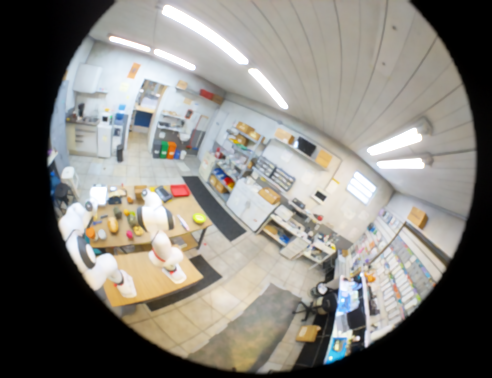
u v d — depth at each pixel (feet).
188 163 11.942
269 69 3.430
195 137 12.796
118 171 3.524
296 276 4.993
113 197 1.106
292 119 8.853
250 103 10.720
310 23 0.782
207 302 1.530
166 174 8.082
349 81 1.715
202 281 2.652
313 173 7.966
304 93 3.995
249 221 8.398
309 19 0.695
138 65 2.716
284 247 7.042
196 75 8.327
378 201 5.170
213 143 12.655
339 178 7.054
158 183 6.586
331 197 7.203
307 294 3.228
